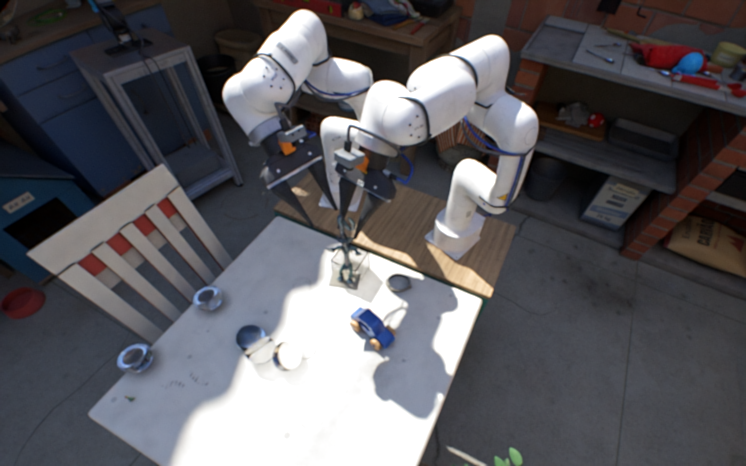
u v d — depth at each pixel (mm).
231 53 2492
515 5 1762
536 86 1609
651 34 1596
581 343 1628
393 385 780
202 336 829
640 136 1863
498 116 617
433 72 525
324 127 910
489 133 654
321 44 657
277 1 1775
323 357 812
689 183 1520
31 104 1491
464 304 914
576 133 1830
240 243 1899
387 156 574
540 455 1336
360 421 732
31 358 1473
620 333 1668
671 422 1428
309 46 574
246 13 2532
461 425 1391
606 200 1884
